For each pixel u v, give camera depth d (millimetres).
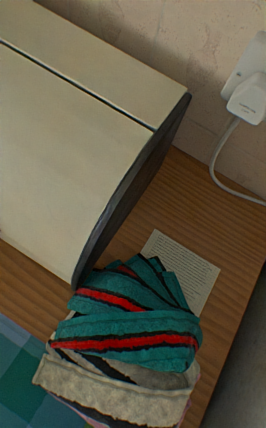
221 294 458
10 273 422
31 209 347
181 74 427
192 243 485
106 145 326
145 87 357
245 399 385
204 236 494
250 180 522
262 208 535
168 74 439
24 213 352
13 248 436
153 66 442
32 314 405
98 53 368
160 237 480
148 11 380
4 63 344
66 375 346
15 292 413
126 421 317
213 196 528
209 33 361
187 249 479
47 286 423
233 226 510
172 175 532
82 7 426
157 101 351
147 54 431
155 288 413
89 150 325
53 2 446
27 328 397
